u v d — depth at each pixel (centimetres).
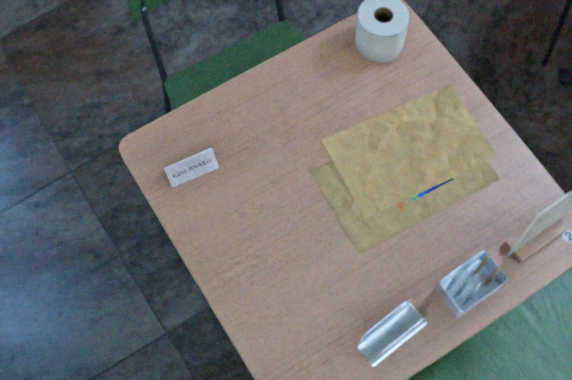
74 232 228.6
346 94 159.4
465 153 153.2
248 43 200.7
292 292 142.7
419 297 141.8
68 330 216.5
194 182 152.1
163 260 224.5
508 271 143.3
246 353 138.2
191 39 255.4
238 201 150.2
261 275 144.1
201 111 158.5
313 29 256.0
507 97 244.2
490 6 258.8
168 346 214.3
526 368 164.3
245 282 143.6
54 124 243.6
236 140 155.6
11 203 232.8
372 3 156.9
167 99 209.5
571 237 145.7
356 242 146.1
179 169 149.6
